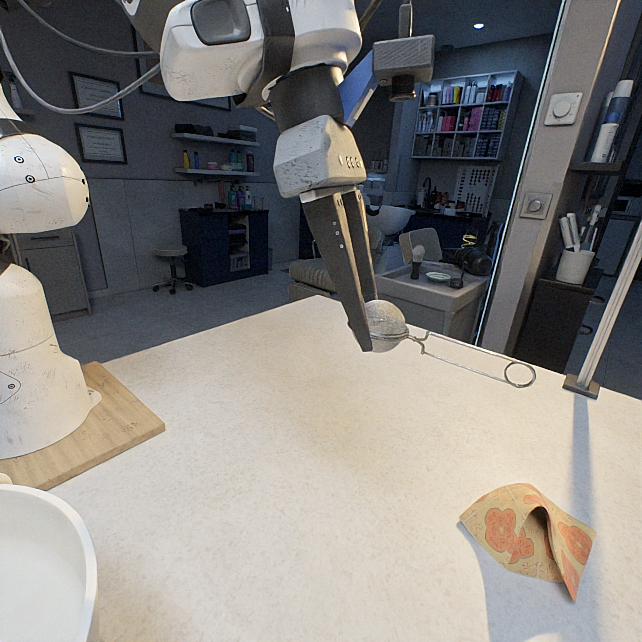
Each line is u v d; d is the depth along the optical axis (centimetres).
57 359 49.1
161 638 30.6
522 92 355.1
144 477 46.1
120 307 320.4
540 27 319.8
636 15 131.1
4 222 39.3
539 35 335.2
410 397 66.4
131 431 51.5
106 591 33.7
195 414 58.4
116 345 253.8
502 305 137.7
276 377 70.3
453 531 41.5
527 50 343.8
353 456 51.6
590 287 121.5
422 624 32.6
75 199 42.0
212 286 391.8
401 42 20.5
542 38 334.4
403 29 20.8
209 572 35.8
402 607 33.8
